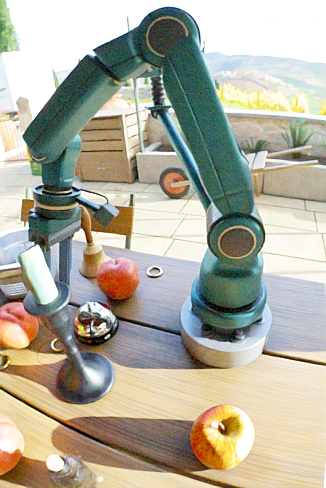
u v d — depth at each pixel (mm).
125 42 216
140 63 228
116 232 751
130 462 302
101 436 332
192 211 2534
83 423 348
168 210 2587
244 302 366
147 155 3002
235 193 291
